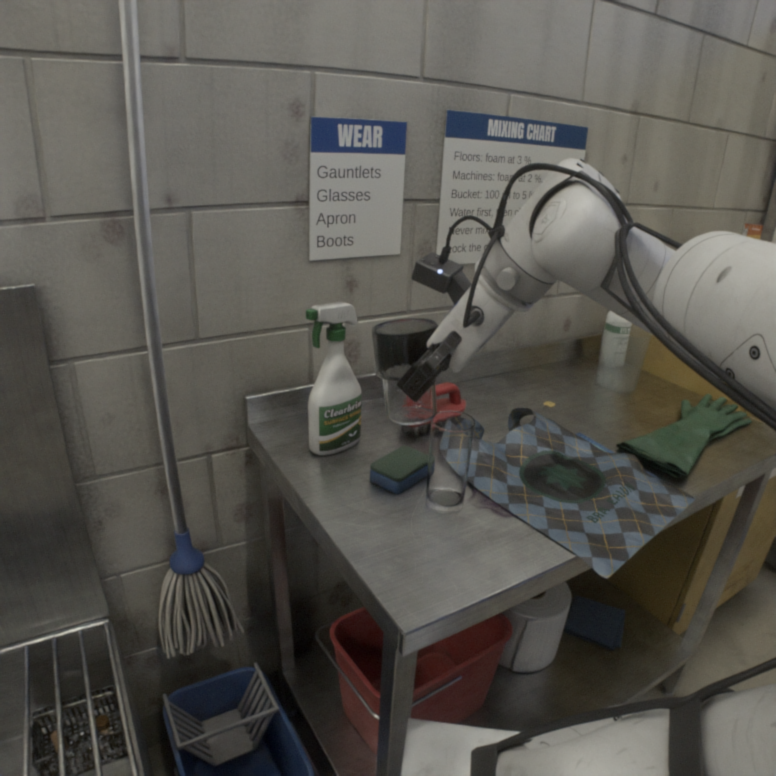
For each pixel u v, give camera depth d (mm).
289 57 890
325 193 1017
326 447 1003
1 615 974
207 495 1134
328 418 981
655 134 1402
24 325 826
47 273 829
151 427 1018
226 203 936
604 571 764
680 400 1312
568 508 889
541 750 319
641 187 1449
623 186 1412
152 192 867
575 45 1168
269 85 893
